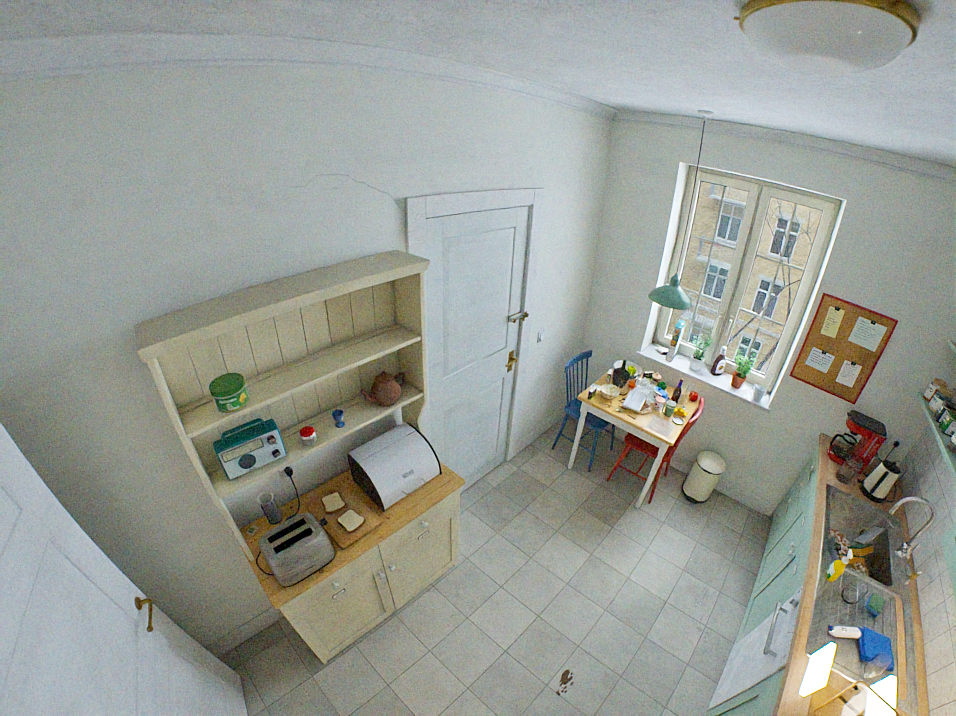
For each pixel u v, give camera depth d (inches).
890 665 32.84
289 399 57.88
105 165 29.20
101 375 36.31
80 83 24.07
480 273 81.93
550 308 108.84
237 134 38.44
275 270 49.85
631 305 115.32
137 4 19.03
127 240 33.99
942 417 49.30
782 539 76.96
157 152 32.70
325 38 36.91
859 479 66.96
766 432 95.05
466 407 97.33
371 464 66.36
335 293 48.86
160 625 41.71
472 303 83.83
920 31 14.45
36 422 31.30
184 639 46.69
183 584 53.53
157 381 35.46
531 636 75.10
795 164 68.26
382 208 58.56
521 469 122.09
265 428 50.57
